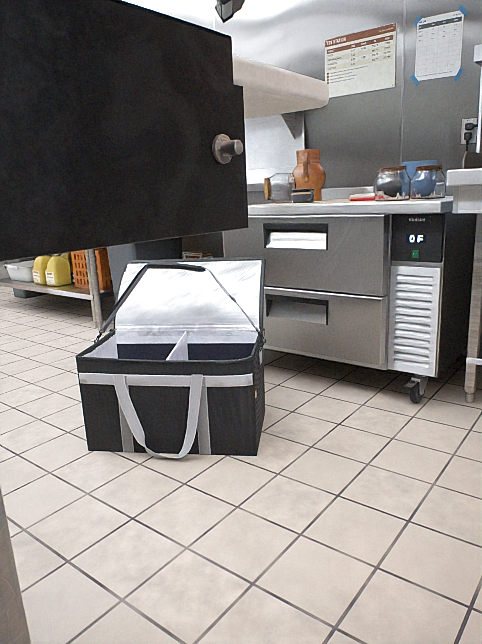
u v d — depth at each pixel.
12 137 0.127
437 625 0.989
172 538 1.286
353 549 1.215
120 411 1.694
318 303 2.095
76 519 1.379
